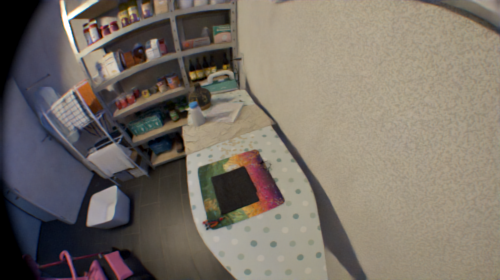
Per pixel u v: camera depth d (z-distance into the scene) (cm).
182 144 141.8
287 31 32.4
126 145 96.6
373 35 13.5
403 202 16.4
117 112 69.2
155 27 60.8
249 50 66.8
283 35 35.0
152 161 124.8
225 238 27.2
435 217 9.8
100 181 93.6
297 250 26.2
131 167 96.1
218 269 71.6
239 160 44.0
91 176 90.3
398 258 15.7
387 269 17.9
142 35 59.1
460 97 5.5
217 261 76.3
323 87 29.8
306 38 27.5
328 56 24.4
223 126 55.5
